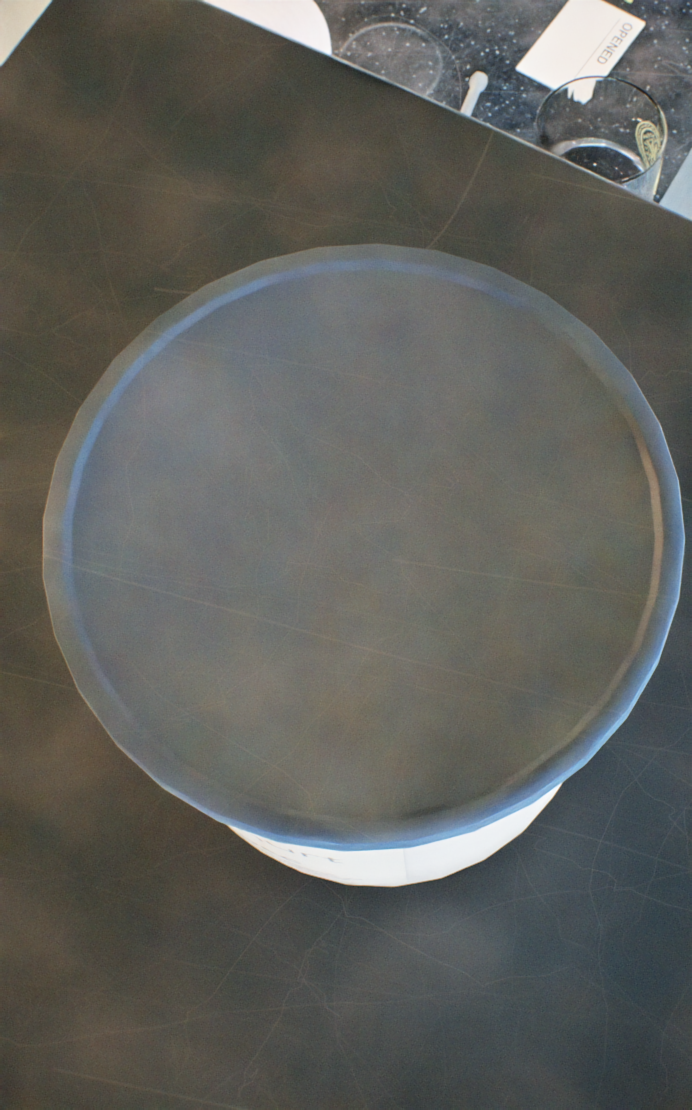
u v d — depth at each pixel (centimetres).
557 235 73.3
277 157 74.4
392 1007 64.1
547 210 73.6
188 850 65.8
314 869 61.6
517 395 54.8
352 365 55.1
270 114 75.0
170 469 54.1
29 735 67.0
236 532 53.5
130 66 75.9
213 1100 63.0
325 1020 63.9
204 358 55.2
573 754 51.4
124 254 73.0
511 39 136.1
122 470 54.1
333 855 56.3
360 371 55.1
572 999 64.2
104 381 54.8
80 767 66.7
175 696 52.0
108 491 53.9
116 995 64.2
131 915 65.0
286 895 65.3
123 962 64.5
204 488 53.9
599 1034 63.8
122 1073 63.3
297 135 74.7
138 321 72.1
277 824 50.8
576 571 53.2
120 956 64.6
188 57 76.0
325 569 53.2
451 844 57.1
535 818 66.1
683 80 135.0
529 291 55.7
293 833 50.7
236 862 65.6
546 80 134.7
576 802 66.3
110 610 52.8
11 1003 64.0
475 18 136.7
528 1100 63.1
